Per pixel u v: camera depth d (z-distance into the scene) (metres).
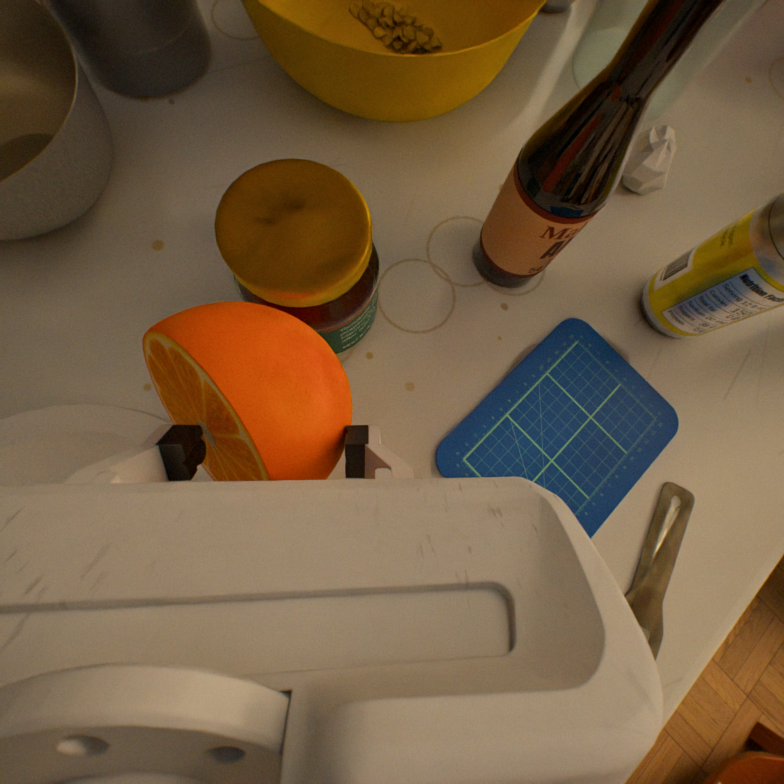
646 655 0.066
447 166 0.325
